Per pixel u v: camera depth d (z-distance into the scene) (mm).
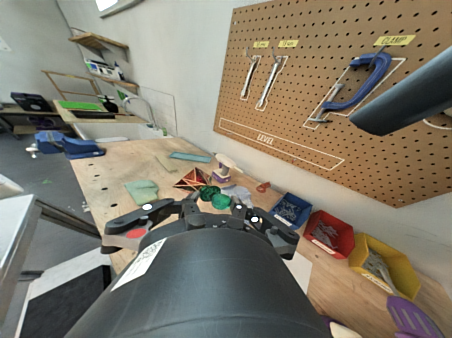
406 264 372
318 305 289
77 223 502
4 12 1319
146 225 82
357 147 365
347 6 268
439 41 226
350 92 323
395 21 243
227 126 651
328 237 447
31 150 491
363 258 368
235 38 433
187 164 713
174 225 79
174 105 907
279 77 406
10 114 1545
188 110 833
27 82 1671
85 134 1050
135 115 1514
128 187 472
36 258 759
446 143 270
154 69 859
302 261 368
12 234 279
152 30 696
